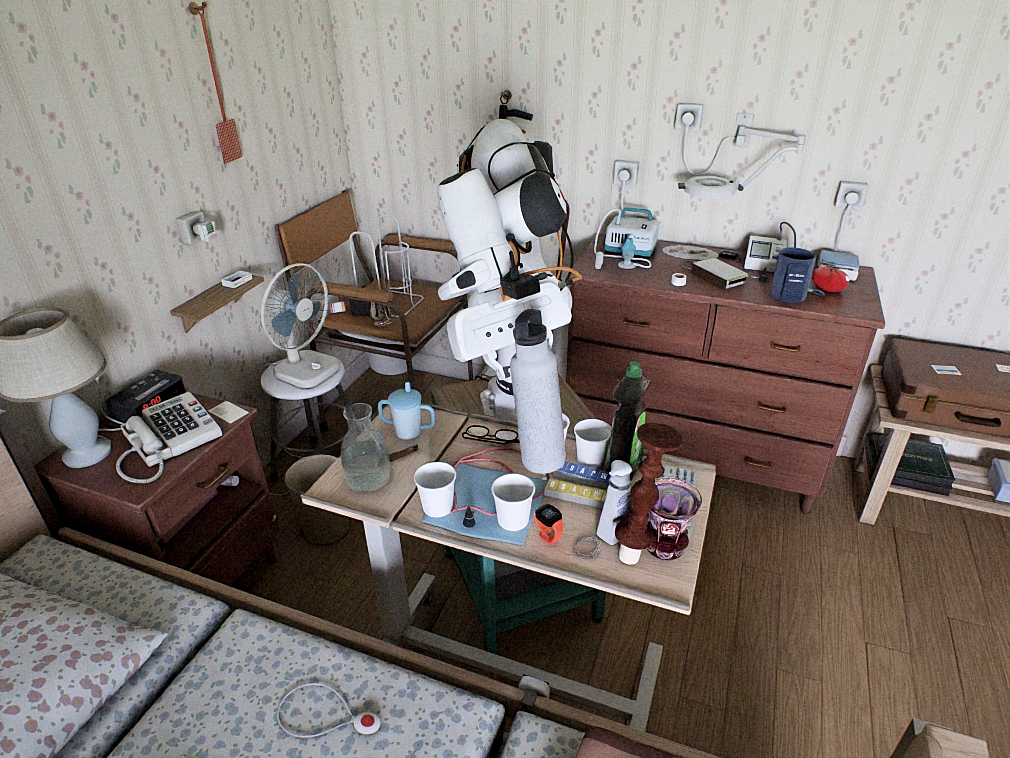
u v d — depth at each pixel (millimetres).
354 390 3135
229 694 1265
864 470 2489
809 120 2137
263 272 2460
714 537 2326
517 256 1002
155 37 1849
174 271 2071
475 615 2059
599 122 2380
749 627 2011
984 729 1730
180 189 2033
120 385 1961
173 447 1736
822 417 2165
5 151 1535
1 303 1592
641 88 2272
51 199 1661
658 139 2337
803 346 2067
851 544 2290
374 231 2970
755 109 2178
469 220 990
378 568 1723
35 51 1554
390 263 3028
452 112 2559
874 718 1762
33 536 1654
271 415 2456
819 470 2267
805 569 2200
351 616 2058
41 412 1741
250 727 1209
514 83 2418
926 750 911
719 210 2385
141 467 1714
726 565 2219
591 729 1136
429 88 2543
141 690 1278
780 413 2212
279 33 2302
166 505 1685
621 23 2192
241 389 2466
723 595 2114
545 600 1924
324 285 2364
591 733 1127
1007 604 2067
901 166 2108
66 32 1614
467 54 2425
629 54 2231
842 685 1845
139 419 1765
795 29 2026
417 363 3259
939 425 2114
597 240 2505
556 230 1079
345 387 3126
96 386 1885
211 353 2288
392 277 3064
